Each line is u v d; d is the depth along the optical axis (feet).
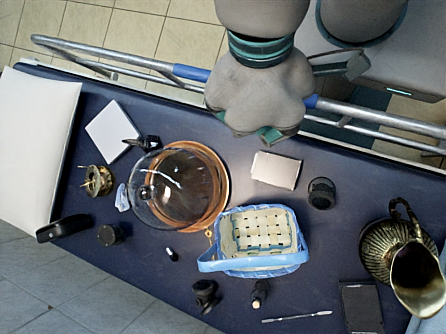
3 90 2.762
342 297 2.013
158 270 2.557
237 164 2.351
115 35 5.887
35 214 2.681
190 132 2.478
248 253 2.202
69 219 2.511
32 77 2.783
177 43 5.450
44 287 2.736
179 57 5.433
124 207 2.593
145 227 2.602
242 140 2.343
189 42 5.375
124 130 2.610
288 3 0.586
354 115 1.435
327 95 3.287
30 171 2.621
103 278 3.172
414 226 1.346
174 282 2.506
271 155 2.149
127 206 2.600
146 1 5.674
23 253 3.177
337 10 1.575
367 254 1.670
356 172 2.080
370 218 2.045
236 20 0.661
